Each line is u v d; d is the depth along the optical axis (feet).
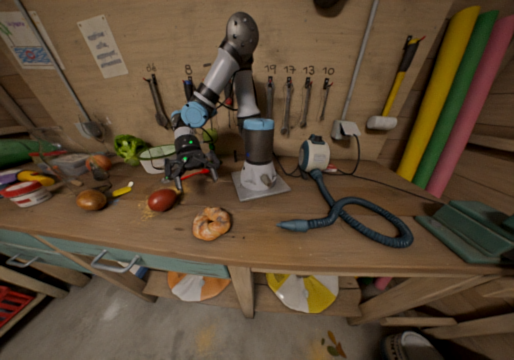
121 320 2.130
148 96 1.829
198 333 2.061
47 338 1.856
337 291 2.129
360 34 1.301
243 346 1.946
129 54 1.549
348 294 2.114
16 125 2.261
